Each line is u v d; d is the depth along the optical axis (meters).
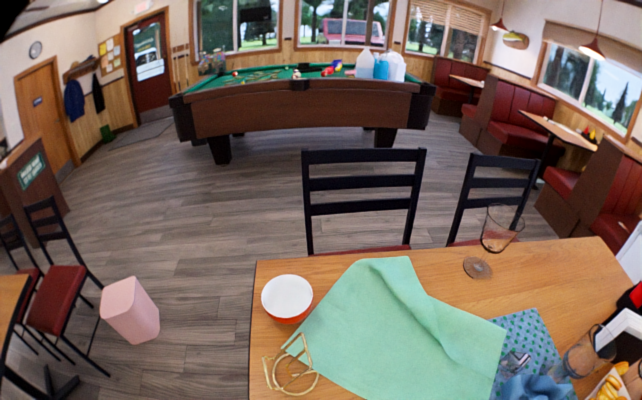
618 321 0.385
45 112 1.322
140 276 1.314
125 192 1.943
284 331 0.446
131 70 2.676
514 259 0.627
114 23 1.770
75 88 1.749
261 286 0.507
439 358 0.428
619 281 0.604
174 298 1.256
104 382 0.800
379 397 0.375
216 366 1.044
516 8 2.619
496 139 2.709
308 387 0.381
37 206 0.512
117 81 2.627
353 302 0.502
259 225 1.736
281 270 0.541
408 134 3.152
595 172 1.468
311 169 2.307
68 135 2.009
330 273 0.548
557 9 1.889
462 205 0.959
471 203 0.975
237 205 1.874
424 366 0.417
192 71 3.142
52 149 1.734
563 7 1.771
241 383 1.011
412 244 1.733
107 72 2.383
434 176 2.418
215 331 1.168
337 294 0.512
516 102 2.611
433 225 1.893
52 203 0.539
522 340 0.458
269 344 0.425
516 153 2.745
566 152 2.720
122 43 2.154
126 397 0.799
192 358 1.044
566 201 1.830
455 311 0.485
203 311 1.234
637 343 0.338
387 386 0.389
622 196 1.462
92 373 0.800
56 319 0.543
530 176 0.980
